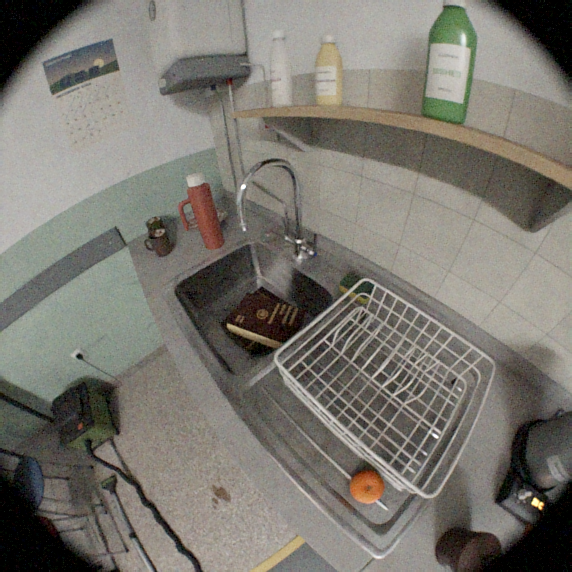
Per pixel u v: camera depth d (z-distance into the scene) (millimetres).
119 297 1064
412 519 233
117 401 1193
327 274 701
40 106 388
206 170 1076
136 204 910
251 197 1022
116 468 814
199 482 883
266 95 585
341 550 215
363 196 564
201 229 775
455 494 247
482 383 395
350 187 580
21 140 397
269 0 347
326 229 751
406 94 328
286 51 346
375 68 336
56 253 712
